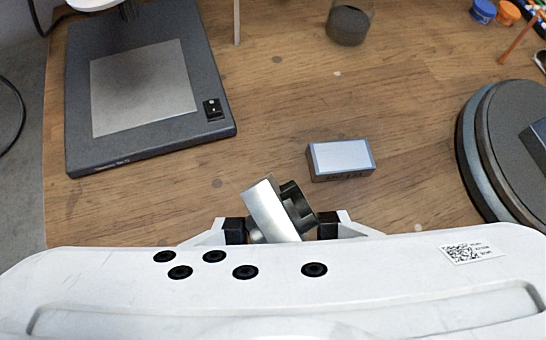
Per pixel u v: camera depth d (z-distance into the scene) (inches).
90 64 15.81
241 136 15.41
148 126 14.45
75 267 4.19
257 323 2.37
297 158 15.10
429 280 3.46
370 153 14.55
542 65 19.48
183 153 14.86
